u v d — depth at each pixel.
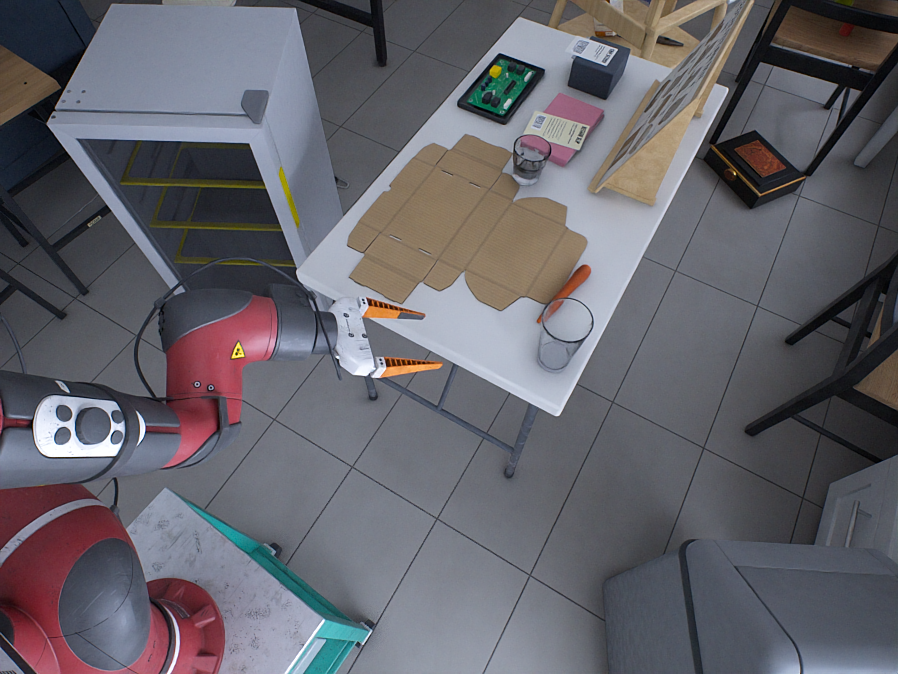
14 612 0.555
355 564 1.604
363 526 1.655
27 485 0.453
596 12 1.735
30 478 0.442
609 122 1.411
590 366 1.906
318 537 1.640
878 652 0.758
